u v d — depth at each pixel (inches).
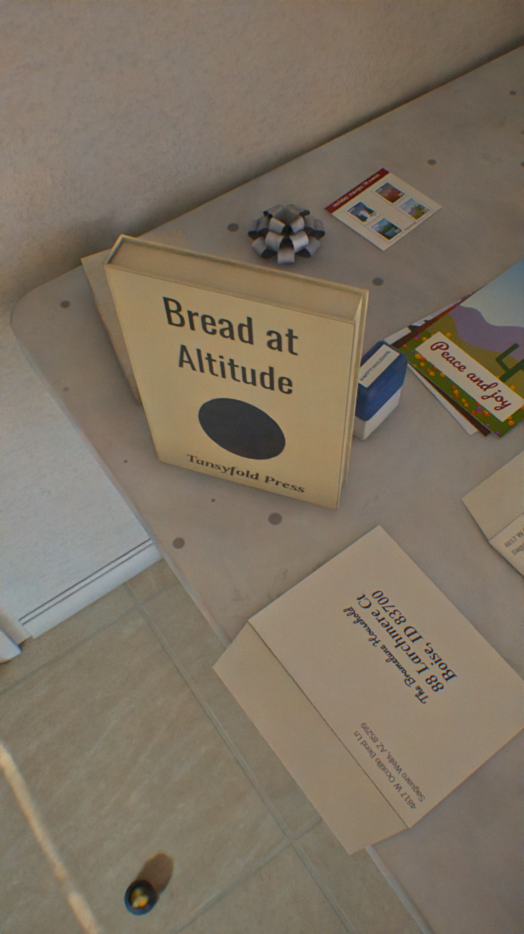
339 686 23.40
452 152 35.09
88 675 53.33
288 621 24.43
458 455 27.38
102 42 26.90
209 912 46.24
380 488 26.82
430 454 27.43
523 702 23.04
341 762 22.38
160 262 19.64
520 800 21.87
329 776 22.26
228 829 48.41
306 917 45.99
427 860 21.20
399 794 21.89
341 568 25.25
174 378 22.78
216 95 31.26
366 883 46.77
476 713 22.92
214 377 22.08
